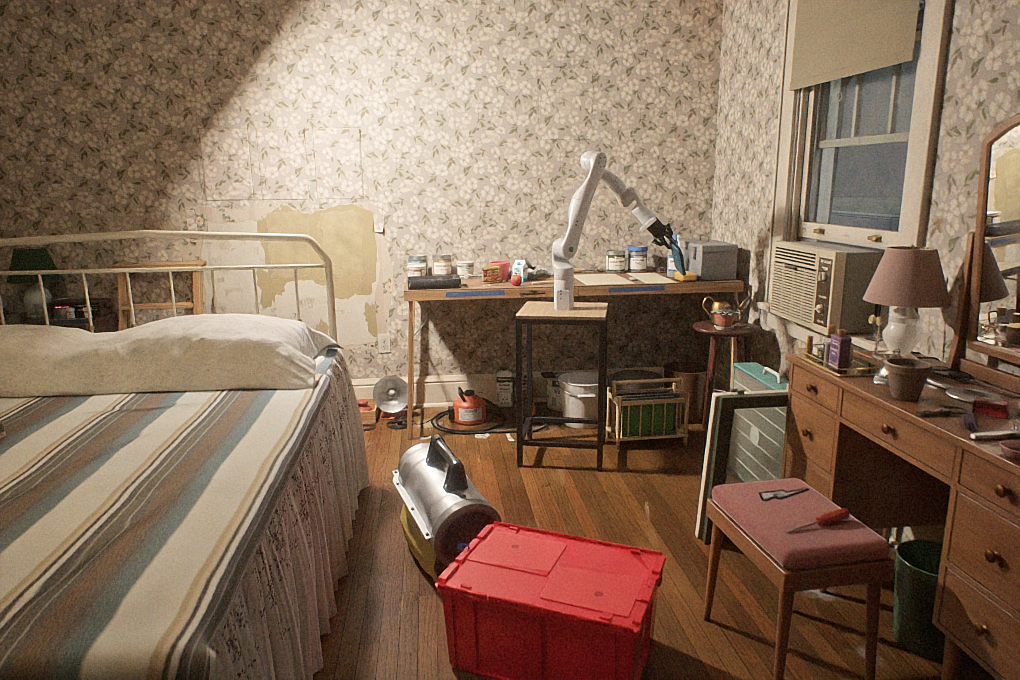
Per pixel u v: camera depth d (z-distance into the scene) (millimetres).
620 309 4272
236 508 1508
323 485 2258
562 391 3840
